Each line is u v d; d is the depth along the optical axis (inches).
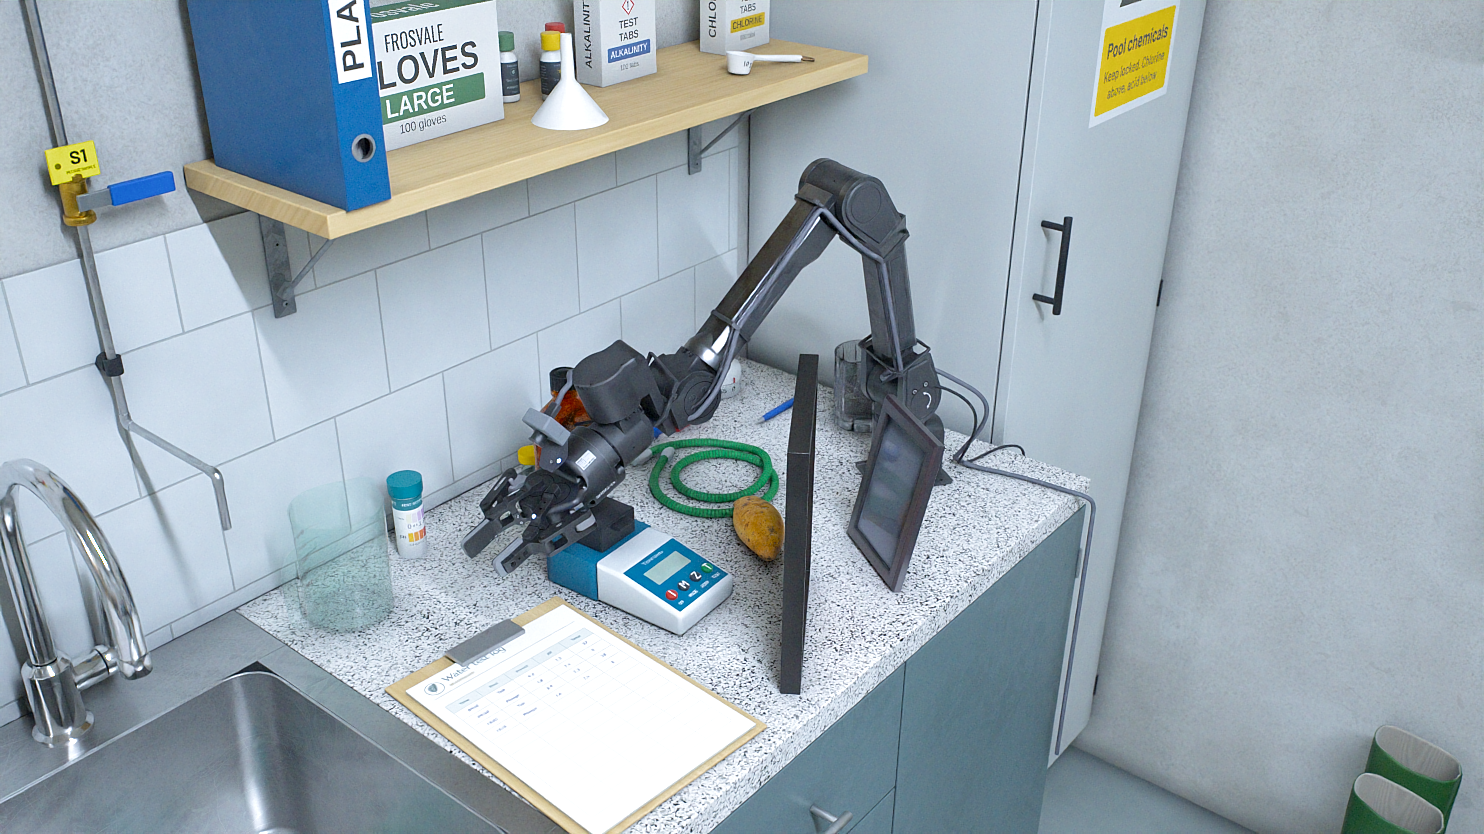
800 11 69.73
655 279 72.16
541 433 53.23
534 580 59.05
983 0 63.02
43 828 48.31
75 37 45.02
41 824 48.21
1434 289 73.57
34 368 47.13
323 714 51.43
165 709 51.19
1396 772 79.25
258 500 56.25
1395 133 72.01
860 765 56.05
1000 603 62.92
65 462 49.07
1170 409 86.25
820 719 51.87
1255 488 84.47
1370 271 75.37
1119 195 73.69
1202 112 78.16
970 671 62.53
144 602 53.43
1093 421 80.96
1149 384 86.57
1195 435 85.79
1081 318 74.69
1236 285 80.56
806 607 56.50
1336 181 74.80
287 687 52.65
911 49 66.39
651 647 54.90
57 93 45.10
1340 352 78.05
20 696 50.45
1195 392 84.73
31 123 44.74
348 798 52.30
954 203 67.97
